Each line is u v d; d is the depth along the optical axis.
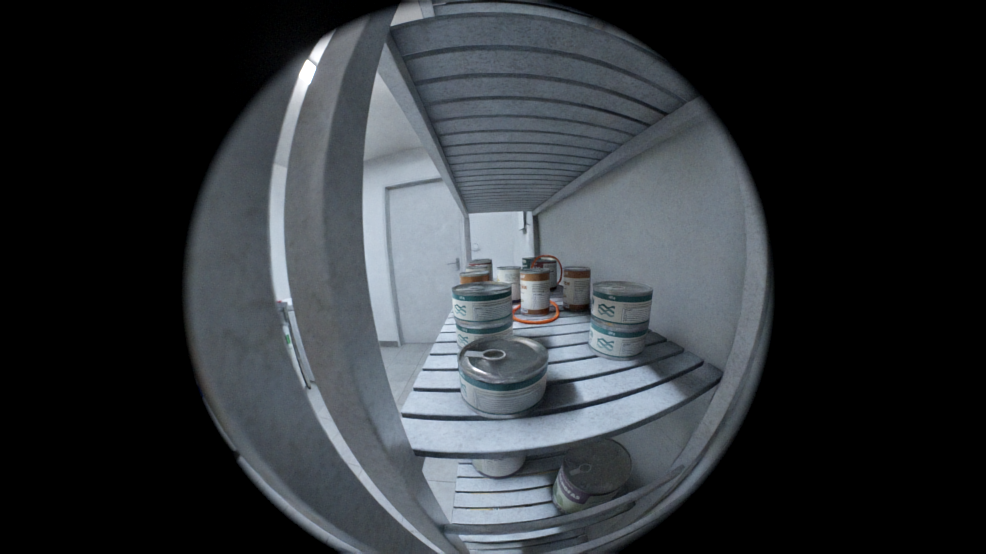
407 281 2.517
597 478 0.245
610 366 0.243
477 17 0.074
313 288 0.078
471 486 0.377
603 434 0.140
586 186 0.557
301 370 1.433
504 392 0.175
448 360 0.311
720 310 0.161
